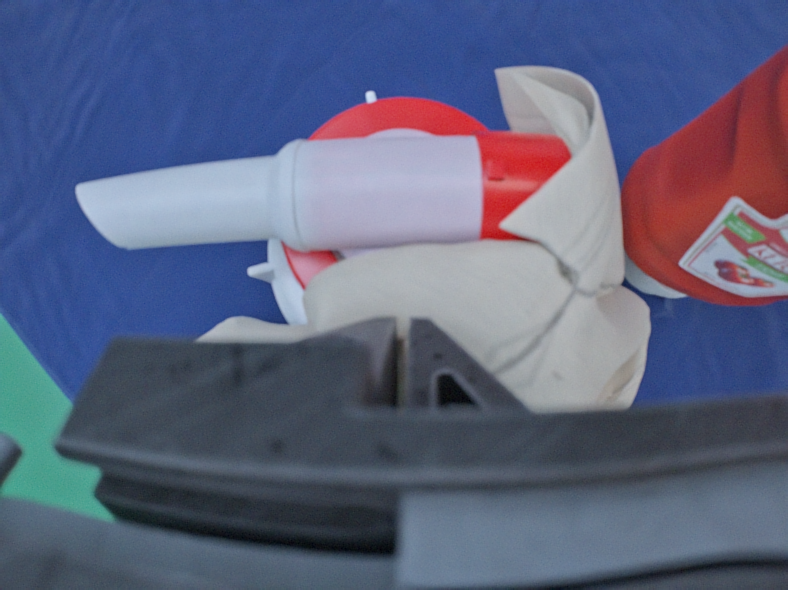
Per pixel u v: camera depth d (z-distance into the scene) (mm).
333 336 77
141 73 217
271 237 117
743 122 82
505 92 118
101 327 213
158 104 215
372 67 209
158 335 211
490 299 99
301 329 119
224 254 210
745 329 195
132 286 213
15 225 219
